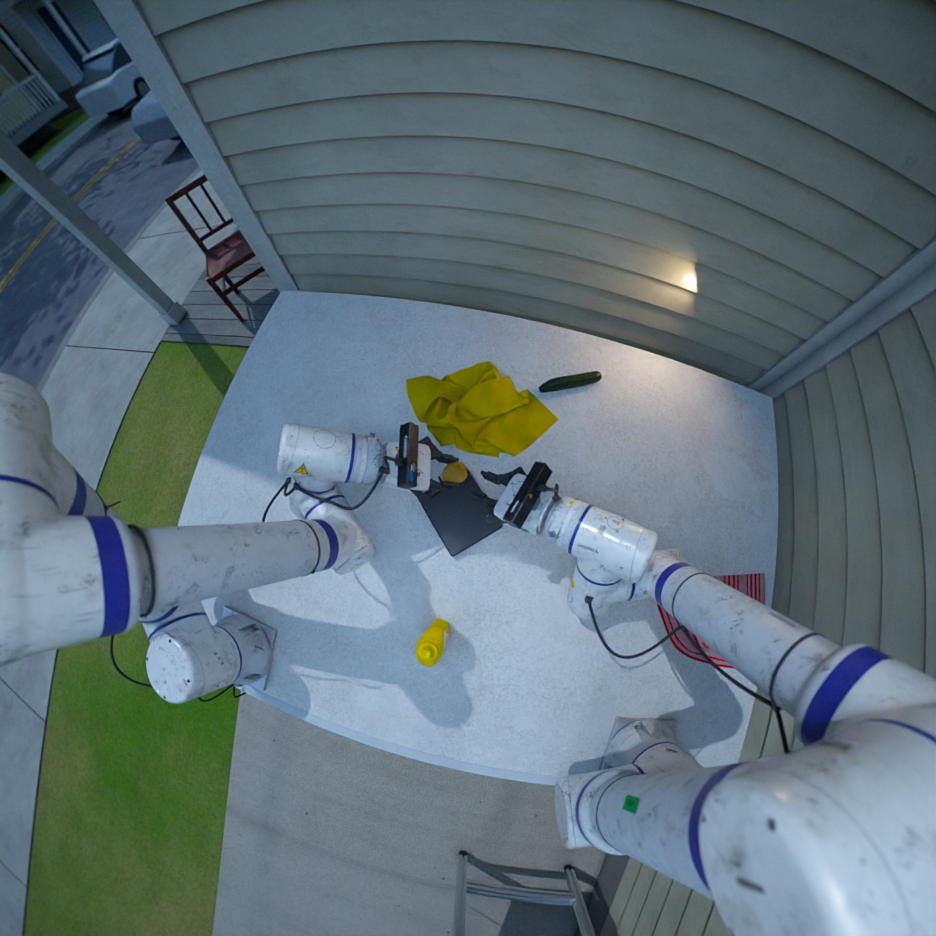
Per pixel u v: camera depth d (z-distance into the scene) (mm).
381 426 967
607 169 612
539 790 1299
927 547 435
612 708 759
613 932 831
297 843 1181
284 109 544
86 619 189
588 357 1023
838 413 754
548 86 458
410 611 837
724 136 440
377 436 959
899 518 519
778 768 138
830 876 72
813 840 87
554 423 964
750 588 828
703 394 994
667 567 591
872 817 84
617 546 550
